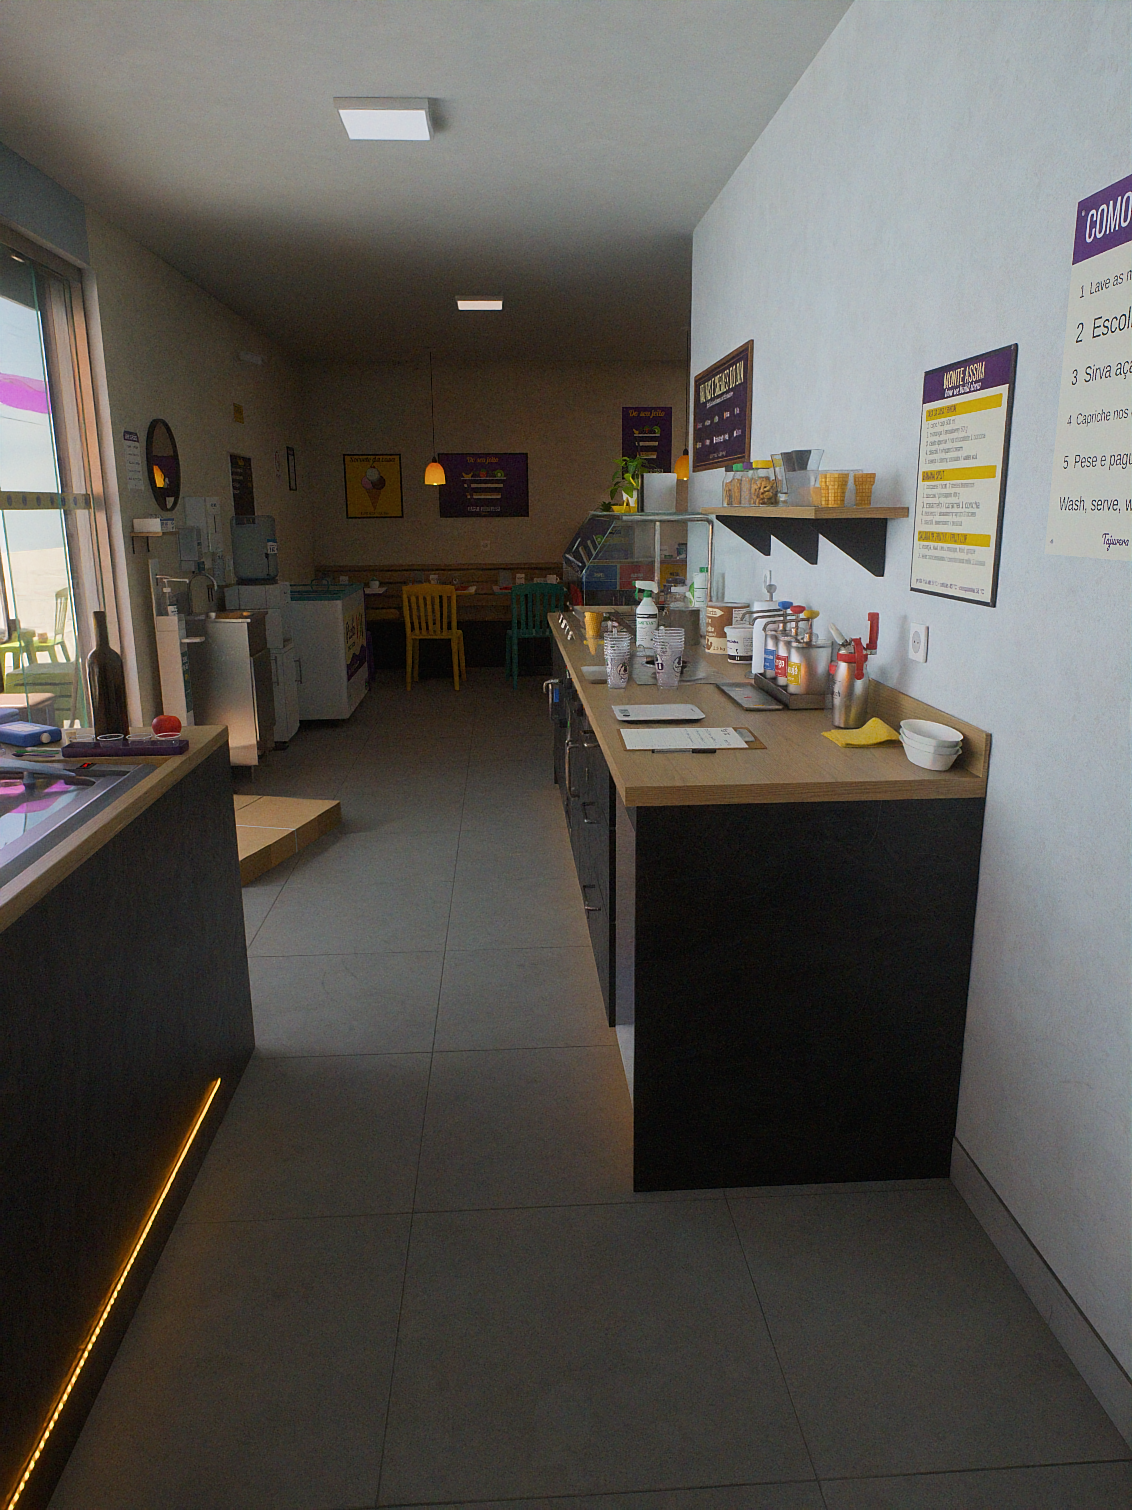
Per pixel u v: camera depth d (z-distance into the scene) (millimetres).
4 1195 1427
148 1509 1527
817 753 2265
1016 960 1954
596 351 8820
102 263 4591
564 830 4717
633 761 2210
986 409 2005
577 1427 1658
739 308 4060
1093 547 1660
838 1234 2091
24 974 1502
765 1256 2032
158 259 5357
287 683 6442
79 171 3996
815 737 2420
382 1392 1727
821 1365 1773
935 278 2243
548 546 9701
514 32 2863
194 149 3767
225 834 2590
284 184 4187
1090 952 1703
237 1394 1726
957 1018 2172
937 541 2246
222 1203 2203
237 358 6944
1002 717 1988
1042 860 1851
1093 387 1649
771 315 3590
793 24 2830
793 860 2068
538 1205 2188
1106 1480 1557
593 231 4956
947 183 2172
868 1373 1755
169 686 5099
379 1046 2841
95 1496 1548
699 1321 1872
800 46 2967
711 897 2076
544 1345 1821
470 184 4214
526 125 3566
